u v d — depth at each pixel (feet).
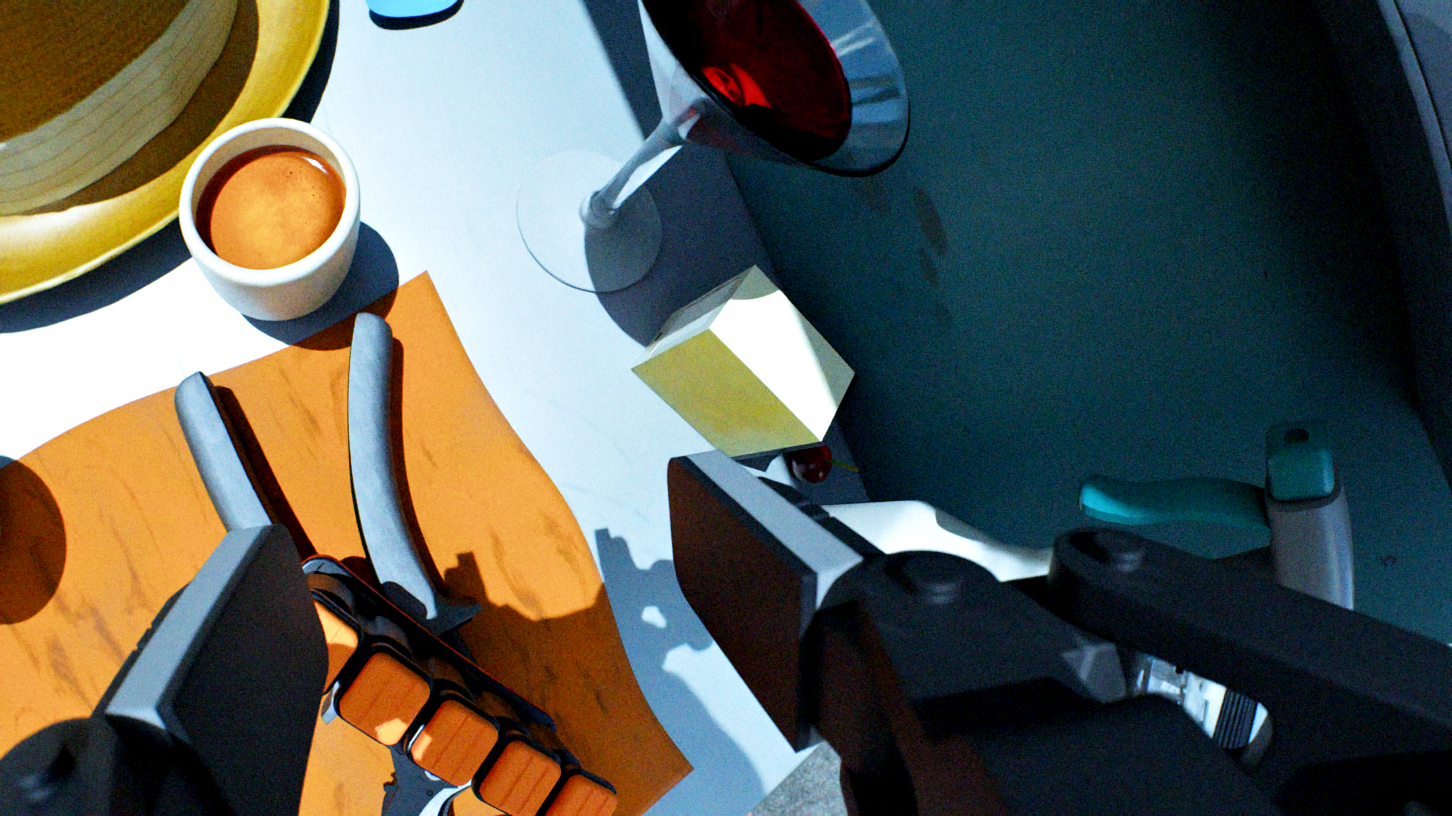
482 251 0.778
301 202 0.517
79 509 0.425
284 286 0.475
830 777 4.897
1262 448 0.589
